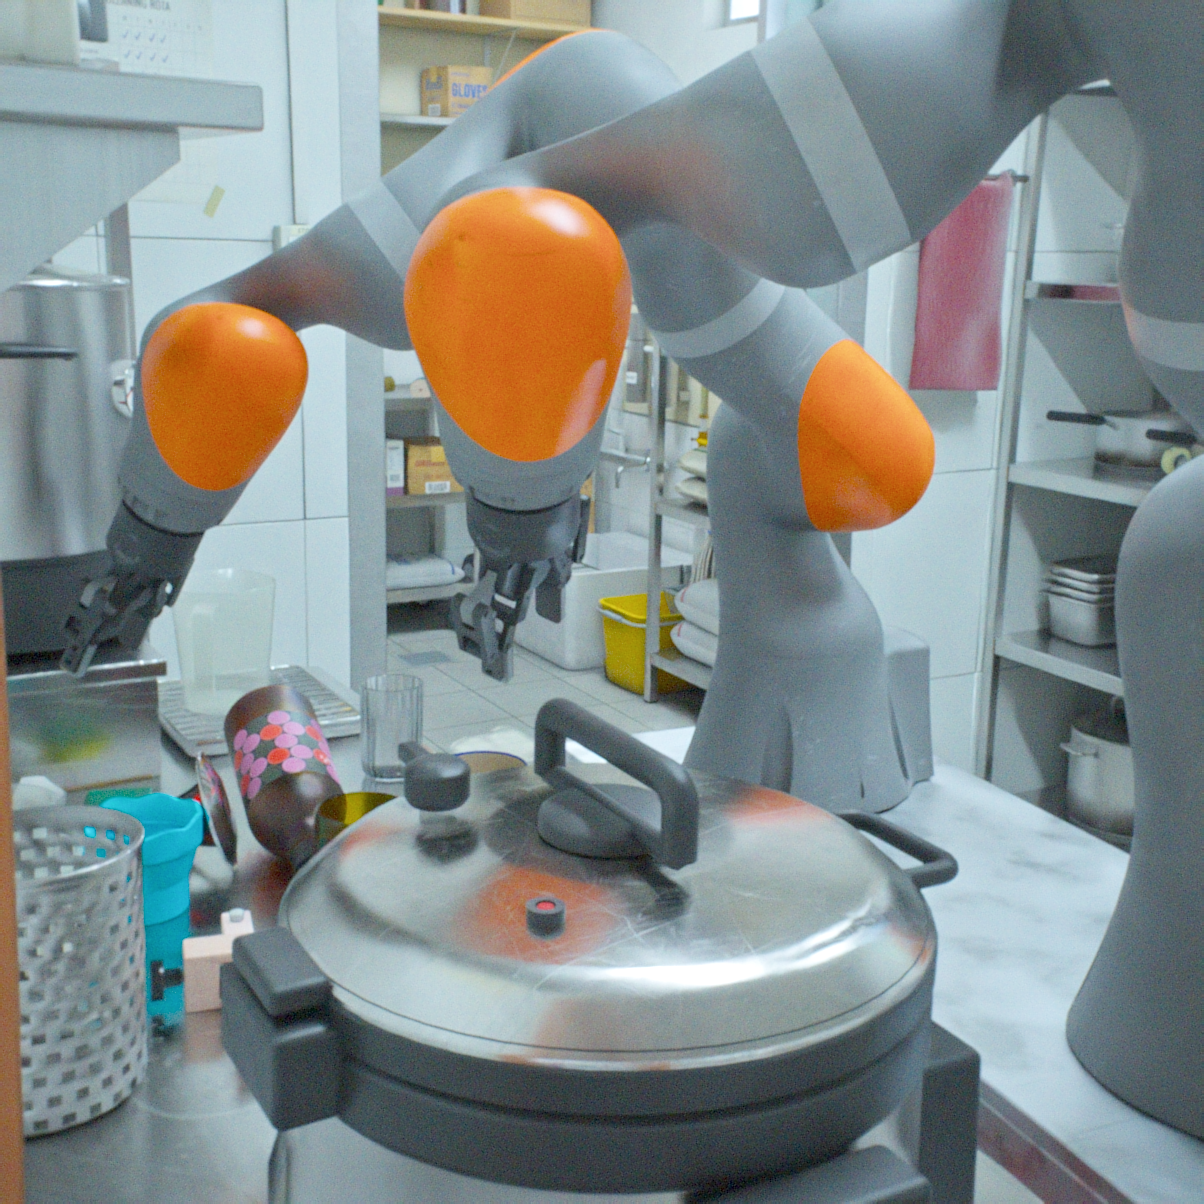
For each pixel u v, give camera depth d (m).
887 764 1.586
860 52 0.803
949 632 3.352
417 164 1.289
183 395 1.257
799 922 0.670
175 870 1.287
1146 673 1.067
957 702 3.404
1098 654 3.257
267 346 1.260
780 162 0.808
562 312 0.834
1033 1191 1.056
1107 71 0.817
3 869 0.336
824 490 1.490
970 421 3.260
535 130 1.289
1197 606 1.020
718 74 0.842
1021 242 3.202
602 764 0.861
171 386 1.261
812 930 0.665
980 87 0.818
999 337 3.148
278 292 1.350
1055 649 3.287
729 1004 0.621
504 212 0.832
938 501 3.263
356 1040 0.639
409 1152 0.632
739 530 1.584
